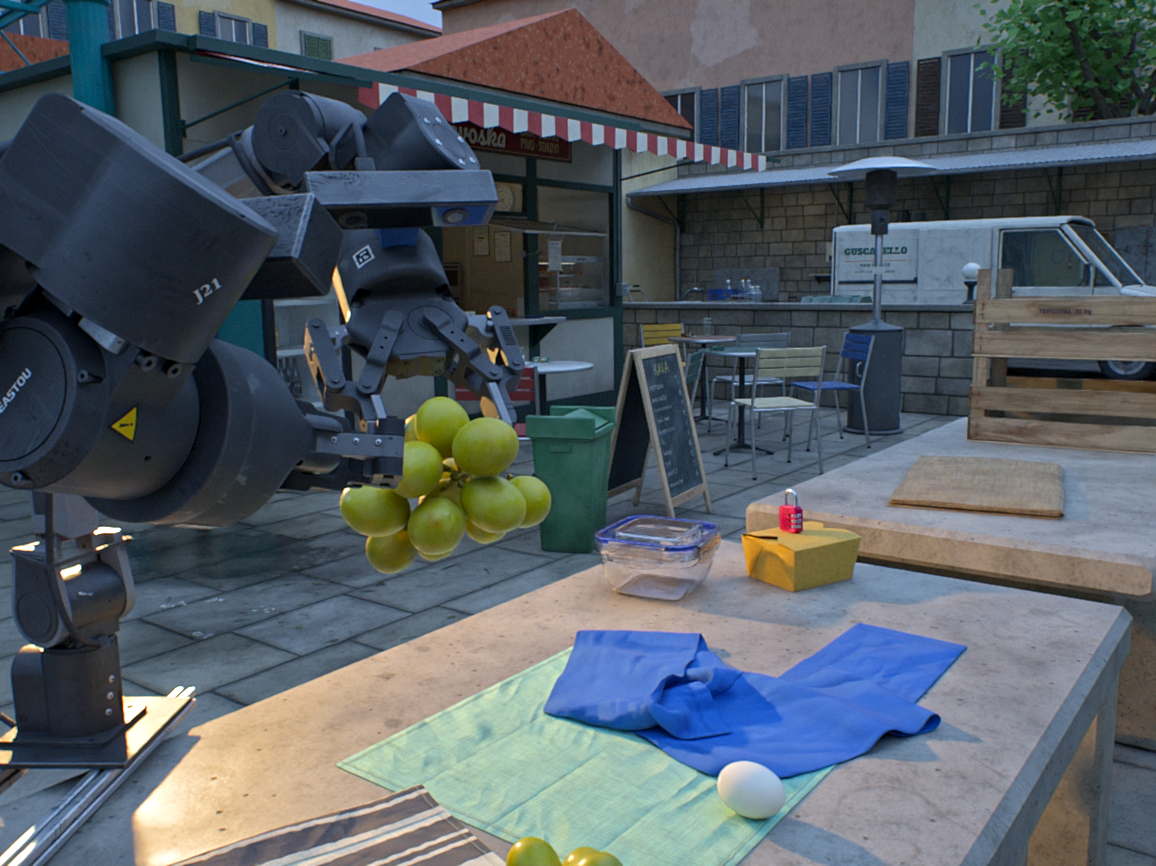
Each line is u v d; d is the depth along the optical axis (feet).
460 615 12.108
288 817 2.676
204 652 11.019
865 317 29.313
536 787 2.809
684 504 17.800
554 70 48.472
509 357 2.188
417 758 2.989
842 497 6.396
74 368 1.001
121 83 19.573
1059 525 5.617
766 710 3.257
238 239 1.013
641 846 2.511
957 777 2.837
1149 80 51.202
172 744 3.109
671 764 2.927
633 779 2.846
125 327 0.987
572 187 28.736
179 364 1.058
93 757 2.846
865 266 40.173
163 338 1.013
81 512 2.905
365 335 2.122
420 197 2.098
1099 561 5.073
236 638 11.437
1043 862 5.902
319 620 12.002
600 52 51.278
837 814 2.652
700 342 26.185
